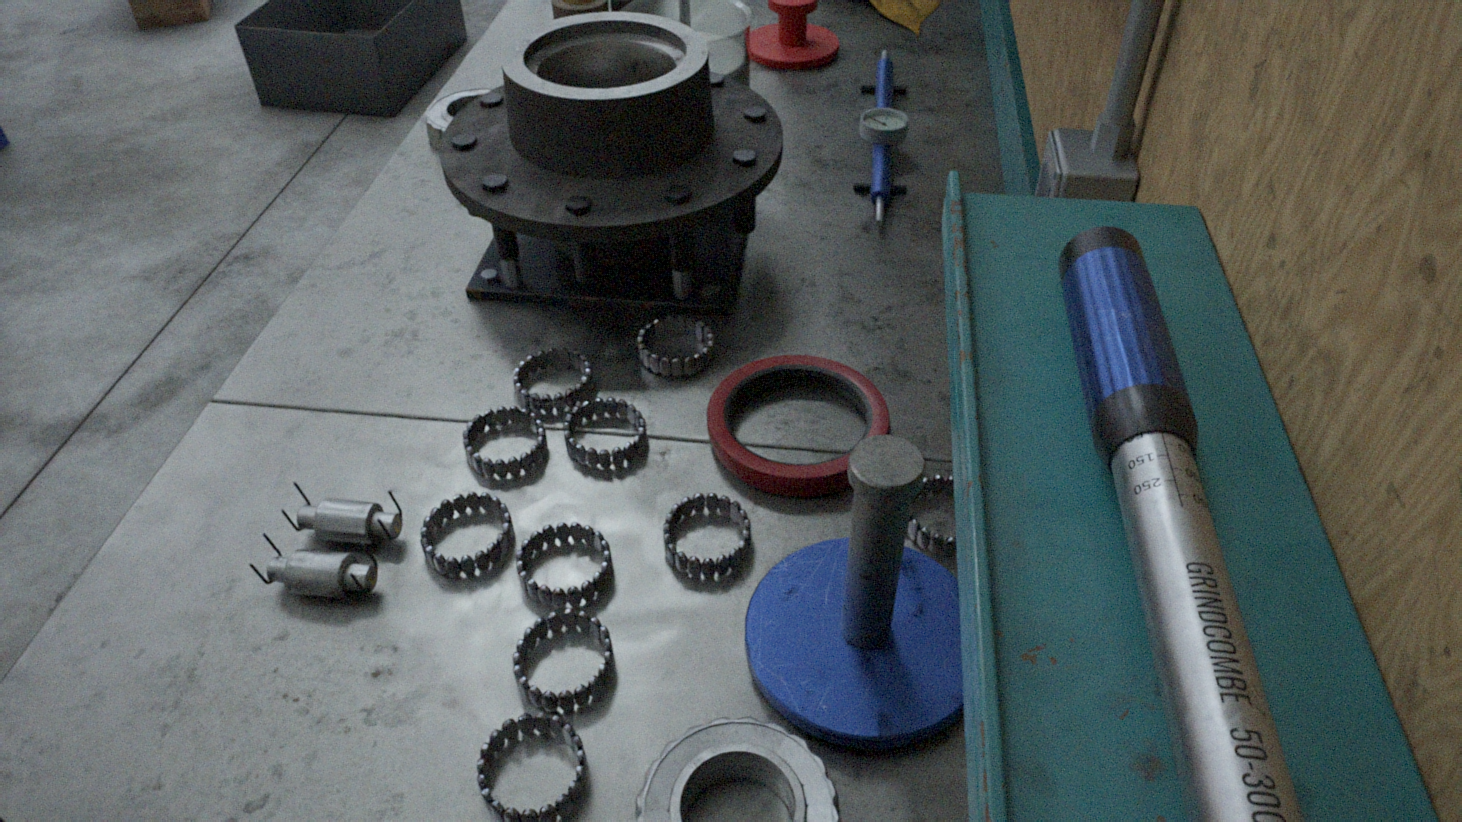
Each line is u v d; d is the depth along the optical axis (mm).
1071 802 293
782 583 723
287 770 644
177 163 3012
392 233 1095
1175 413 360
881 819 619
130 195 2880
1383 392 340
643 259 1029
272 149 3071
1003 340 448
